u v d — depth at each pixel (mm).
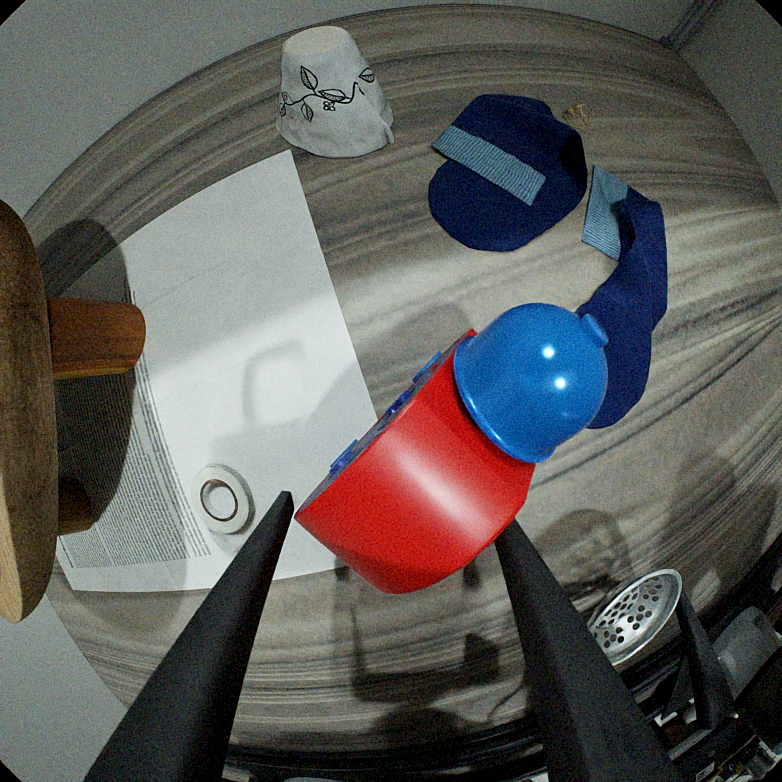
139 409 210
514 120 186
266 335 206
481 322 202
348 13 191
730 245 192
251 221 204
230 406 208
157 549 213
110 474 213
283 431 207
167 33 128
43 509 94
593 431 202
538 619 66
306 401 206
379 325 204
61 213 209
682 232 194
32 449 89
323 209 203
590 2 149
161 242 206
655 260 189
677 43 153
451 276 202
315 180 202
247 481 209
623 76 188
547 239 199
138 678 223
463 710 211
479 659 209
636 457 202
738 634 144
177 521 211
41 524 91
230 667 55
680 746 57
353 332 205
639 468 202
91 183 207
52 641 188
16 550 70
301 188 202
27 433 86
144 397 209
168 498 211
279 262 204
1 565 69
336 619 210
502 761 214
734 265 193
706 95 180
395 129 200
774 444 195
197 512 202
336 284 204
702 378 198
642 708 196
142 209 206
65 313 135
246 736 220
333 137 179
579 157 174
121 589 217
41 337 102
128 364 201
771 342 193
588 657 51
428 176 200
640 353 184
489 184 197
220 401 208
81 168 207
